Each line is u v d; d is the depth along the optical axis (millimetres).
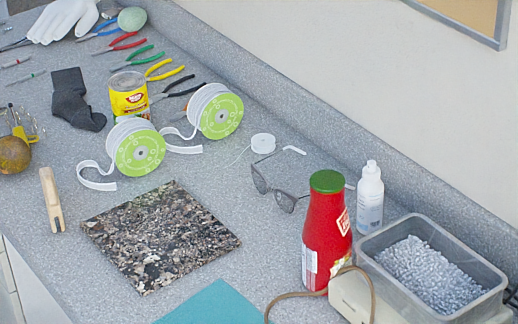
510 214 1432
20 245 1602
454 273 1391
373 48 1559
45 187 1541
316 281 1451
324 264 1424
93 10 2213
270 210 1646
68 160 1794
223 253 1552
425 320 1299
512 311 1426
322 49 1686
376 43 1547
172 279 1506
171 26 2126
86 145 1832
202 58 2058
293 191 1687
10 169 1724
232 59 1945
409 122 1555
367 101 1632
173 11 2088
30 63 2102
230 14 1916
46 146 1836
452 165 1504
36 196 1708
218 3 1940
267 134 1808
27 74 2064
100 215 1637
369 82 1605
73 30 2221
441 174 1537
